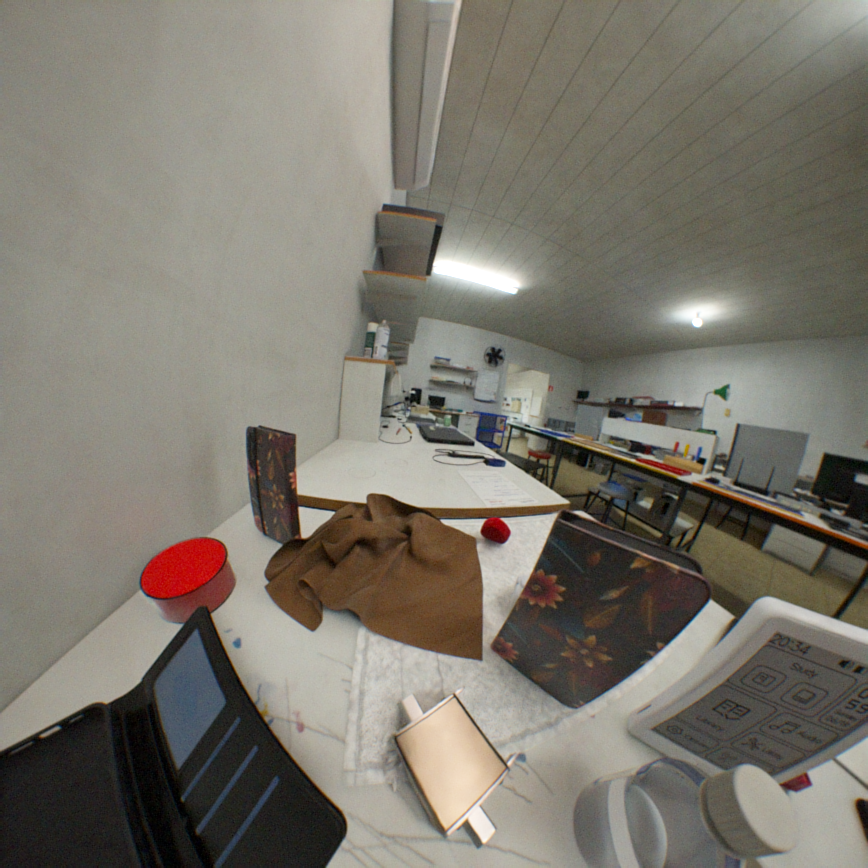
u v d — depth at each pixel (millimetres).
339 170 262
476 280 2185
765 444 423
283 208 185
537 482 541
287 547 177
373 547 207
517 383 8184
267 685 61
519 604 99
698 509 1650
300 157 155
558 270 1677
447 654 109
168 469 119
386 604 150
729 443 1425
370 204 511
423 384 4125
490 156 686
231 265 149
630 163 431
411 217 604
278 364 308
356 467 494
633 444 1443
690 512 1592
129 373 76
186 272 100
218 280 140
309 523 249
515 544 262
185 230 80
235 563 144
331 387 613
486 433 4535
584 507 1843
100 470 56
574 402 4766
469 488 462
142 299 71
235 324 187
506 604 160
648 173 428
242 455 239
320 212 276
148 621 53
